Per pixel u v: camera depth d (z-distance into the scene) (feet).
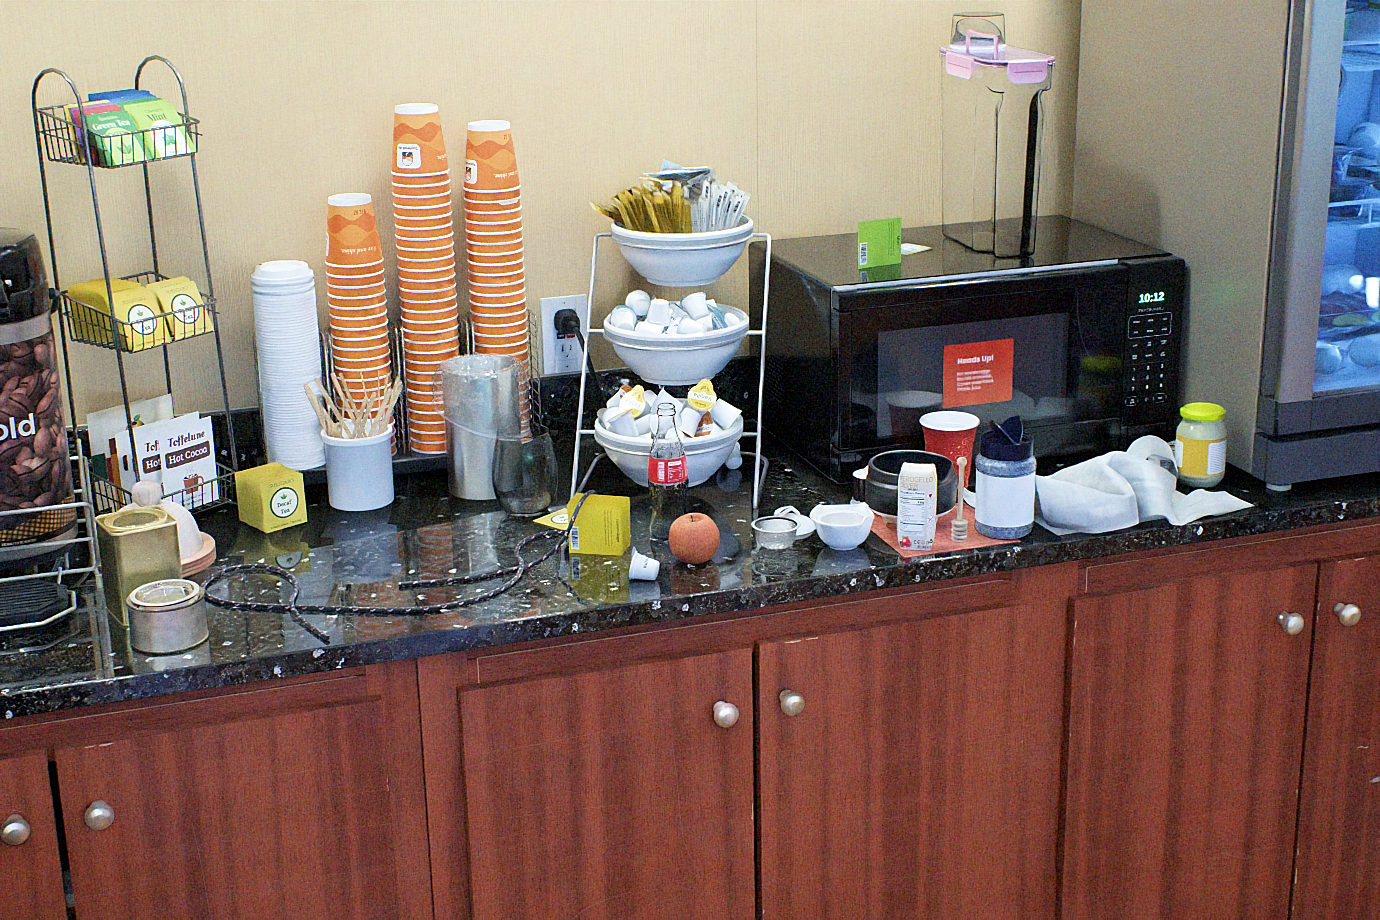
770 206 9.568
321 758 7.310
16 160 8.395
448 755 7.545
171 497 8.428
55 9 8.270
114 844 7.147
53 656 7.132
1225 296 8.653
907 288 8.459
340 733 7.305
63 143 8.436
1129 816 8.630
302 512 8.443
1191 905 8.895
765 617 7.817
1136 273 8.807
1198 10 8.598
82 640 7.270
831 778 8.068
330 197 8.681
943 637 8.042
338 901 7.507
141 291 8.207
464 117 8.958
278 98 8.668
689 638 7.734
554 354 9.413
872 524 8.294
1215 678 8.558
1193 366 8.965
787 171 9.543
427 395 8.932
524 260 9.247
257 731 7.197
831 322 8.484
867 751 8.086
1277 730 8.756
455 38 8.840
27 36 8.266
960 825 8.349
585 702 7.598
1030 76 8.598
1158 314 8.901
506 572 7.830
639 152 9.274
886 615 7.996
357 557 8.047
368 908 7.557
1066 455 9.157
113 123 7.923
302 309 8.621
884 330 8.486
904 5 9.486
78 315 8.189
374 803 7.434
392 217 8.986
